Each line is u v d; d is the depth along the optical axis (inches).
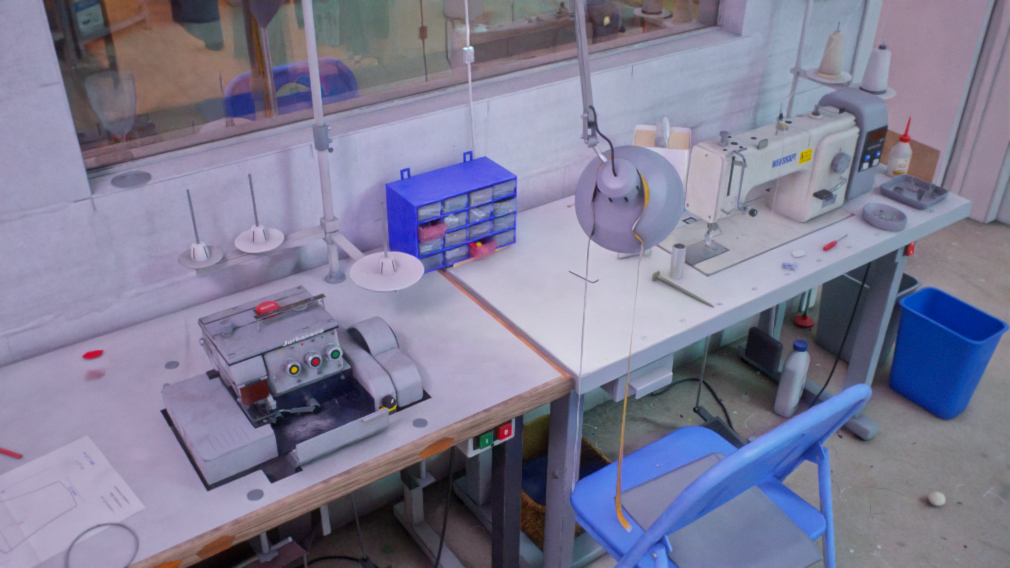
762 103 99.28
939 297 106.59
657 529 58.58
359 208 75.12
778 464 65.63
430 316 68.95
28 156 58.55
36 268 62.07
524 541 87.00
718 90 94.21
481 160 77.38
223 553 62.91
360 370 59.43
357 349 61.23
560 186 87.35
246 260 67.40
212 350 56.75
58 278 63.27
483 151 79.95
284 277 73.94
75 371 62.98
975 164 143.11
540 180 85.49
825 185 81.21
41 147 58.76
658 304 71.43
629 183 52.43
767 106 99.98
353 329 63.37
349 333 62.91
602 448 100.76
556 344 66.90
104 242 63.95
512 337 66.78
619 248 56.96
